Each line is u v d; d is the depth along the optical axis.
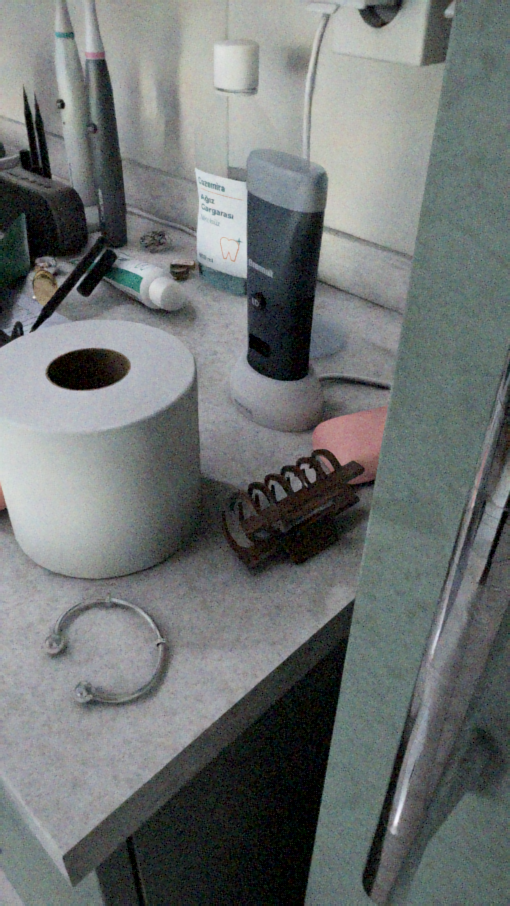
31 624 0.345
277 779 0.418
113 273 0.632
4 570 0.372
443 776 0.129
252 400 0.476
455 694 0.113
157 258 0.712
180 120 0.734
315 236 0.405
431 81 0.524
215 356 0.556
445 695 0.114
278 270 0.419
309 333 0.450
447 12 0.395
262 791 0.408
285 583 0.369
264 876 0.496
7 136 0.972
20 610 0.351
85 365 0.372
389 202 0.595
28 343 0.370
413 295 0.137
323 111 0.603
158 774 0.288
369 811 0.245
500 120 0.111
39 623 0.345
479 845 0.205
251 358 0.480
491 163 0.115
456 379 0.139
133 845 0.314
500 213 0.117
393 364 0.551
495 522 0.091
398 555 0.174
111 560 0.360
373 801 0.239
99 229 0.767
